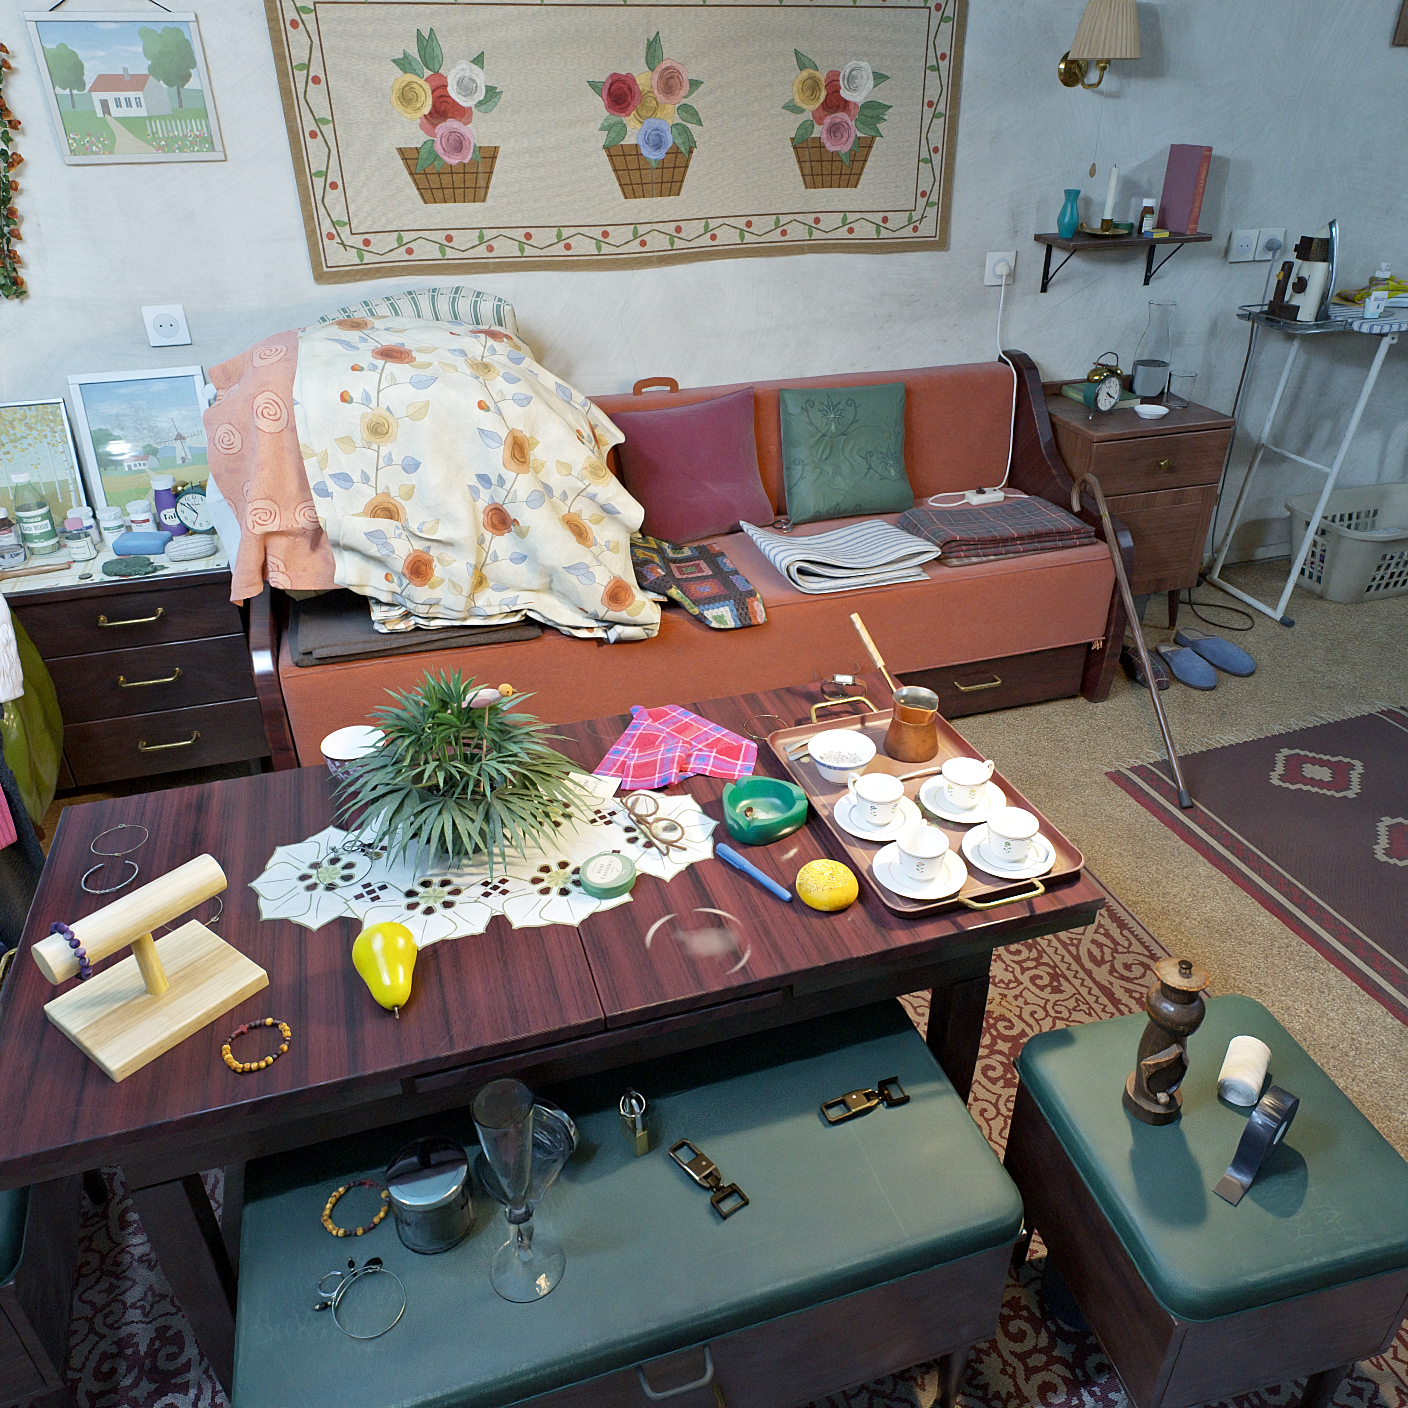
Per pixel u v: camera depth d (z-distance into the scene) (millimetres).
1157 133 2906
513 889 1333
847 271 2827
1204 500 3033
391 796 1310
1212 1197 1166
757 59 2518
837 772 1478
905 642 2586
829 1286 1105
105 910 1094
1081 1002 1975
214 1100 1065
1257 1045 1293
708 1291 1084
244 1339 1048
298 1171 1201
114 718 2373
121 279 2349
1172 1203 1162
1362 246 3272
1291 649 3159
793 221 2714
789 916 1289
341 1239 1129
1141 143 2906
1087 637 2756
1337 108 3032
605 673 2375
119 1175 1678
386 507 2055
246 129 2290
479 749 1453
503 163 2460
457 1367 1022
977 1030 1423
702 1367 1125
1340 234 3228
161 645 2328
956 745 1593
